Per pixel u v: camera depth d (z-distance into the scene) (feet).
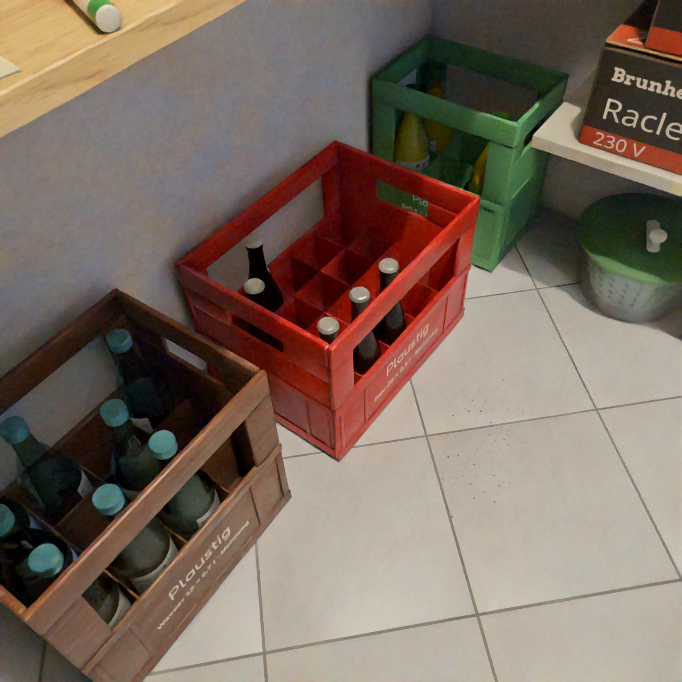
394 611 3.139
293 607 3.166
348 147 3.936
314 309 3.832
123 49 1.295
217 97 3.215
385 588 3.209
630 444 3.674
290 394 3.497
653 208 4.166
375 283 4.167
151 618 2.794
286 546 3.361
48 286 2.880
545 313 4.319
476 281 4.529
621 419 3.780
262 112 3.528
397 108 4.148
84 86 1.261
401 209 3.990
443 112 3.960
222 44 3.097
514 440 3.713
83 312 3.107
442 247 3.459
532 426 3.768
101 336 3.269
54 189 2.698
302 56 3.599
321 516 3.459
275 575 3.268
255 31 3.234
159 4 1.341
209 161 3.359
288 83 3.600
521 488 3.524
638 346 4.116
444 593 3.185
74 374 3.232
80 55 1.228
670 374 3.971
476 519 3.420
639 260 3.891
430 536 3.369
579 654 2.994
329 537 3.384
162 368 3.298
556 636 3.046
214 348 2.796
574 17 4.016
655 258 3.887
